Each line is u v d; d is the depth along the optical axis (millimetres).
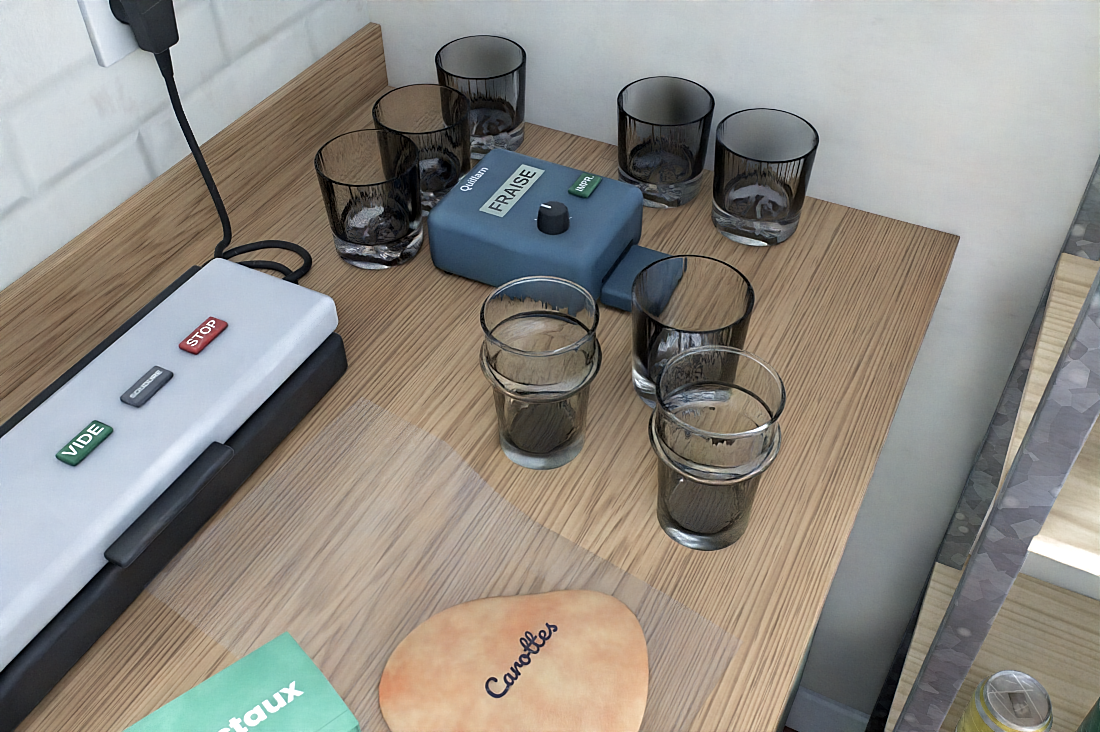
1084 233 849
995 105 850
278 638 444
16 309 783
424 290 887
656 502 721
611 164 1022
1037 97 830
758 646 640
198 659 637
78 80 788
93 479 633
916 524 1188
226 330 728
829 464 744
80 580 604
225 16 905
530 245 828
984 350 1001
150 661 637
